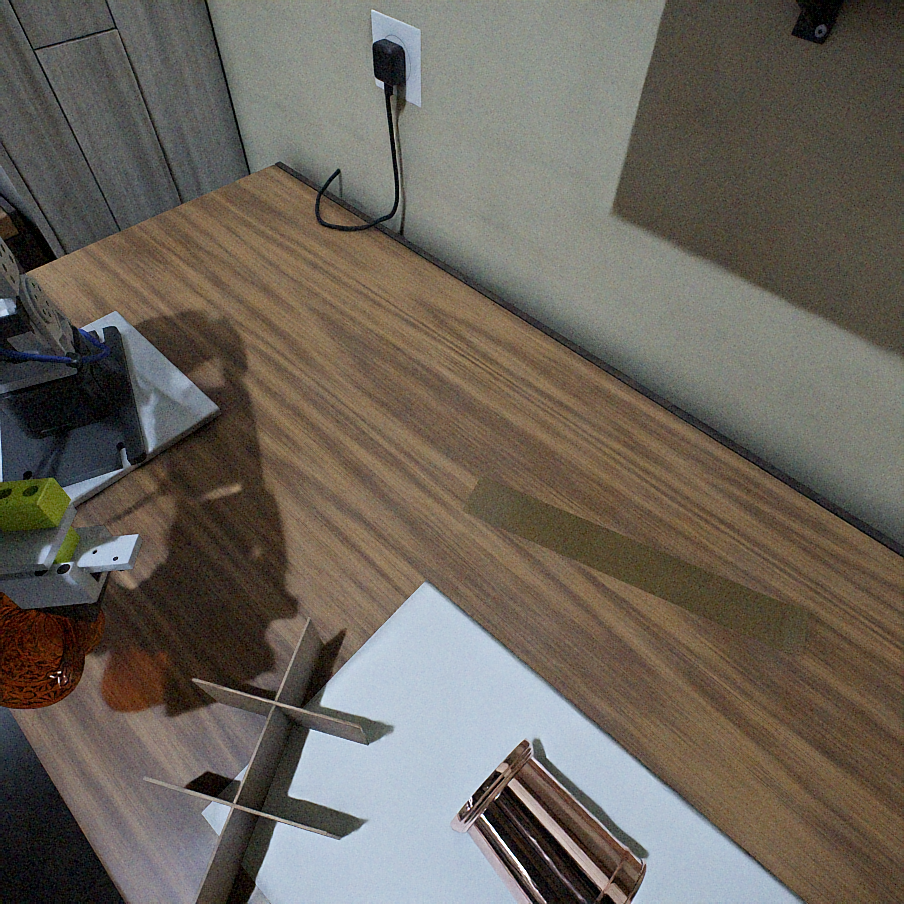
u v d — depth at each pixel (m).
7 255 0.483
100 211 0.954
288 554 0.557
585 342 0.760
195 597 0.529
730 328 0.604
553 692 0.492
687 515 0.598
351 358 0.711
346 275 0.803
